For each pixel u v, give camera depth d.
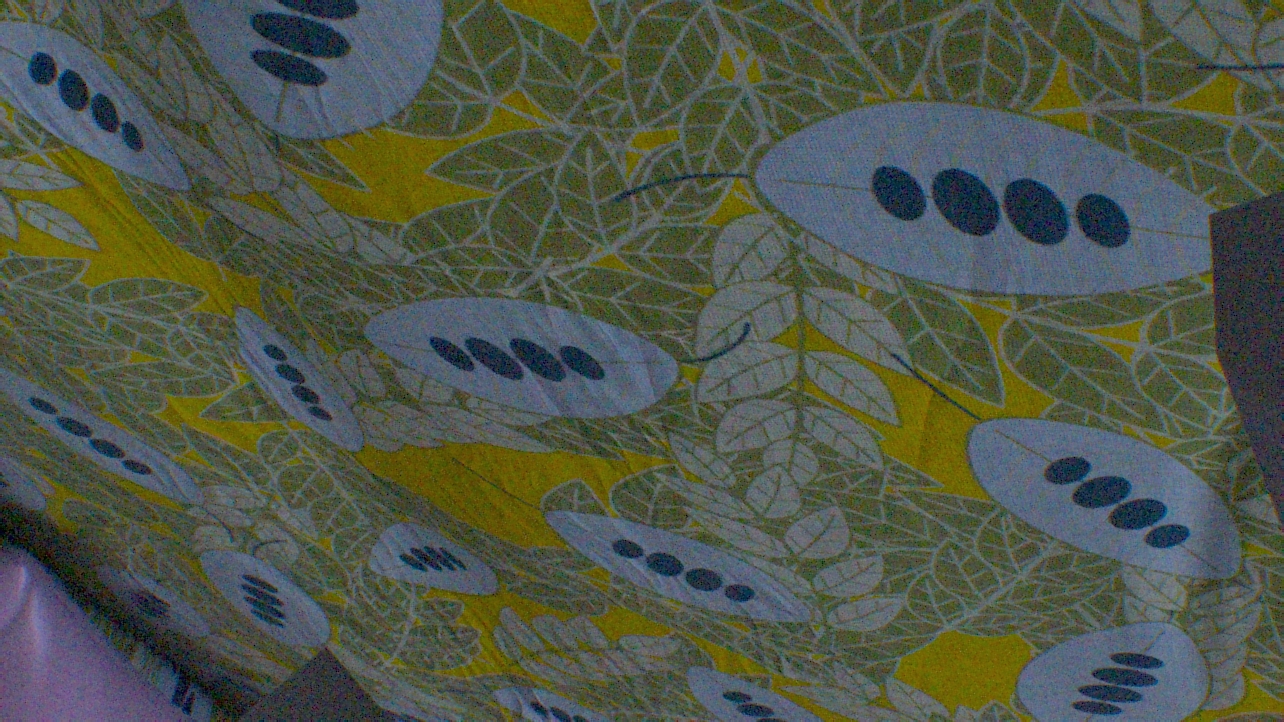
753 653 0.520
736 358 0.375
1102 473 0.383
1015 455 0.383
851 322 0.354
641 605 0.511
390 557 0.564
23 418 0.554
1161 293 0.322
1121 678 0.475
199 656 0.780
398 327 0.409
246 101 0.351
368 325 0.416
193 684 1.016
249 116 0.356
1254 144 0.278
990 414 0.371
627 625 0.529
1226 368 0.097
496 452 0.450
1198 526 0.393
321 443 0.508
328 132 0.348
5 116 0.388
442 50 0.316
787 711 0.557
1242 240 0.112
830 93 0.300
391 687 0.662
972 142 0.301
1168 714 0.490
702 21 0.294
